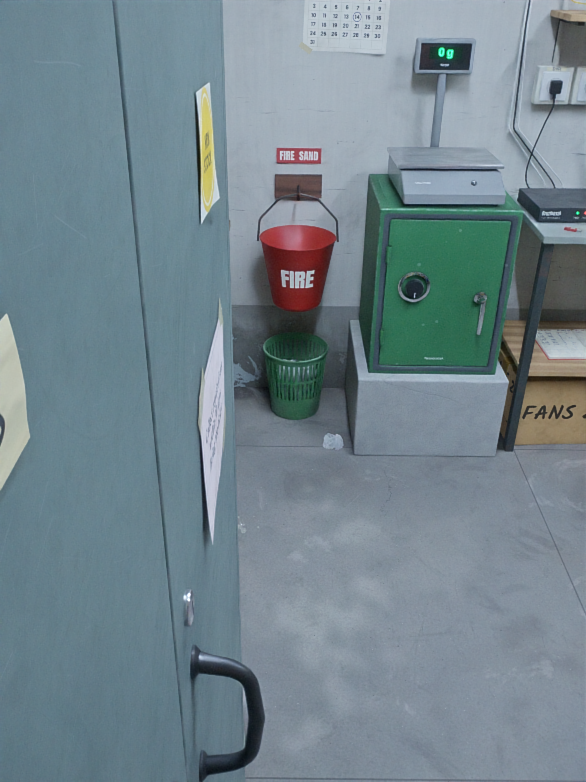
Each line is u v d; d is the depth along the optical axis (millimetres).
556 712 1722
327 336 2864
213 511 569
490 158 2291
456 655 1857
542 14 2303
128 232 274
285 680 1787
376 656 1852
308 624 1936
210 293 563
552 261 2709
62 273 195
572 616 1972
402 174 2213
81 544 216
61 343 195
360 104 2438
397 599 2015
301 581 2067
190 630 470
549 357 2535
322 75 2393
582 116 2455
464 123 2467
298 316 2822
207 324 545
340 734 1666
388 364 2450
